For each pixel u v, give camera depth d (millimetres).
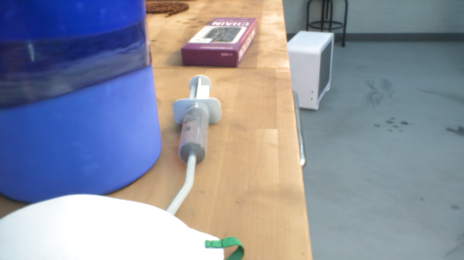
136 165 292
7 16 219
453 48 3783
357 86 2990
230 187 292
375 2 3894
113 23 248
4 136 252
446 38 3994
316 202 1786
